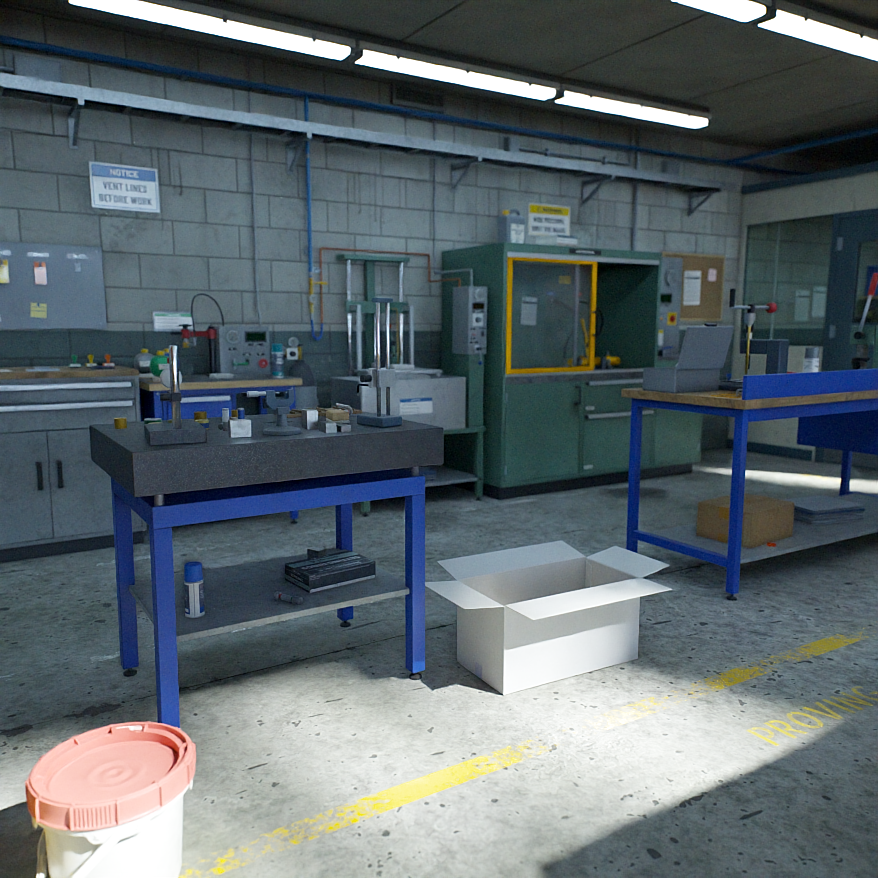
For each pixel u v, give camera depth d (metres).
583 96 5.357
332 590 2.594
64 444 4.027
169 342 4.771
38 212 4.330
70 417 4.026
